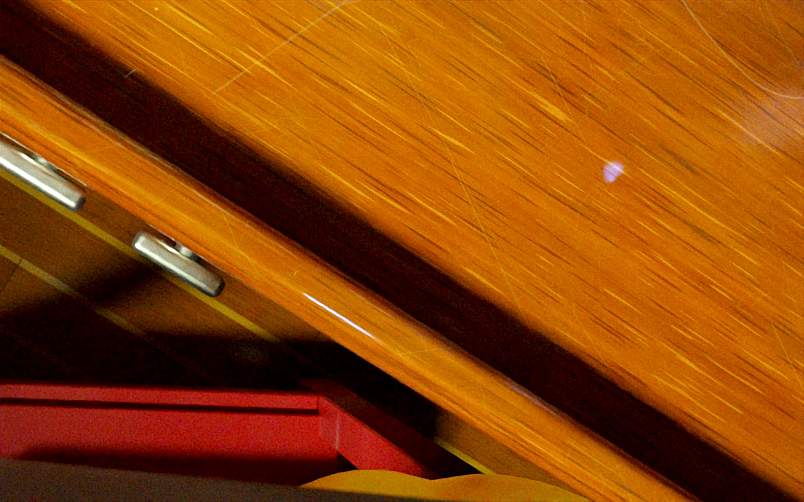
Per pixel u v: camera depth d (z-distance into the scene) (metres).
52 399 1.133
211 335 1.295
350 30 0.403
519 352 0.417
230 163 0.397
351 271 0.405
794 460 0.437
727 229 0.430
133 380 1.280
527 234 0.416
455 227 0.412
